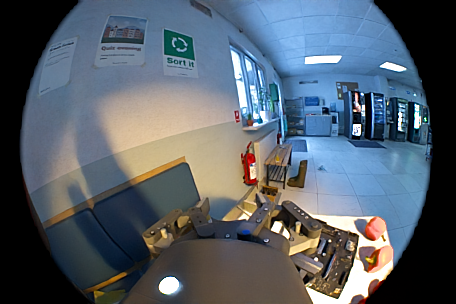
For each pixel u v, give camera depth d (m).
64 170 0.157
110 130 0.366
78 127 0.224
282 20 0.998
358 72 1.915
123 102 0.404
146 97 0.503
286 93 4.511
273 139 2.216
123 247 0.298
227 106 1.104
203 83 0.834
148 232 0.062
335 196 1.032
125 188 0.417
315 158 2.214
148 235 0.060
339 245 0.156
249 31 1.393
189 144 0.768
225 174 1.115
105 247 0.216
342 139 2.964
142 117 0.500
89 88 0.238
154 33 0.428
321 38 1.161
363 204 0.653
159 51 0.500
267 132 2.216
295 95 4.297
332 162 1.831
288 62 2.685
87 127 0.265
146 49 0.429
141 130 0.502
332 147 2.546
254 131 1.661
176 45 0.582
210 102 0.912
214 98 0.948
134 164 0.474
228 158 1.147
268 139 1.908
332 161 1.867
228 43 1.077
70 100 0.164
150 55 0.462
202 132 0.860
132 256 0.314
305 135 4.371
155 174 0.561
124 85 0.390
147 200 0.475
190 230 0.652
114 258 0.225
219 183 1.044
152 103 0.537
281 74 3.882
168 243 0.063
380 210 0.389
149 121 0.535
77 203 0.189
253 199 1.486
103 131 0.336
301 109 4.334
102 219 0.262
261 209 0.091
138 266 0.334
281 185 1.648
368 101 1.919
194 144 0.803
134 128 0.469
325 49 1.500
